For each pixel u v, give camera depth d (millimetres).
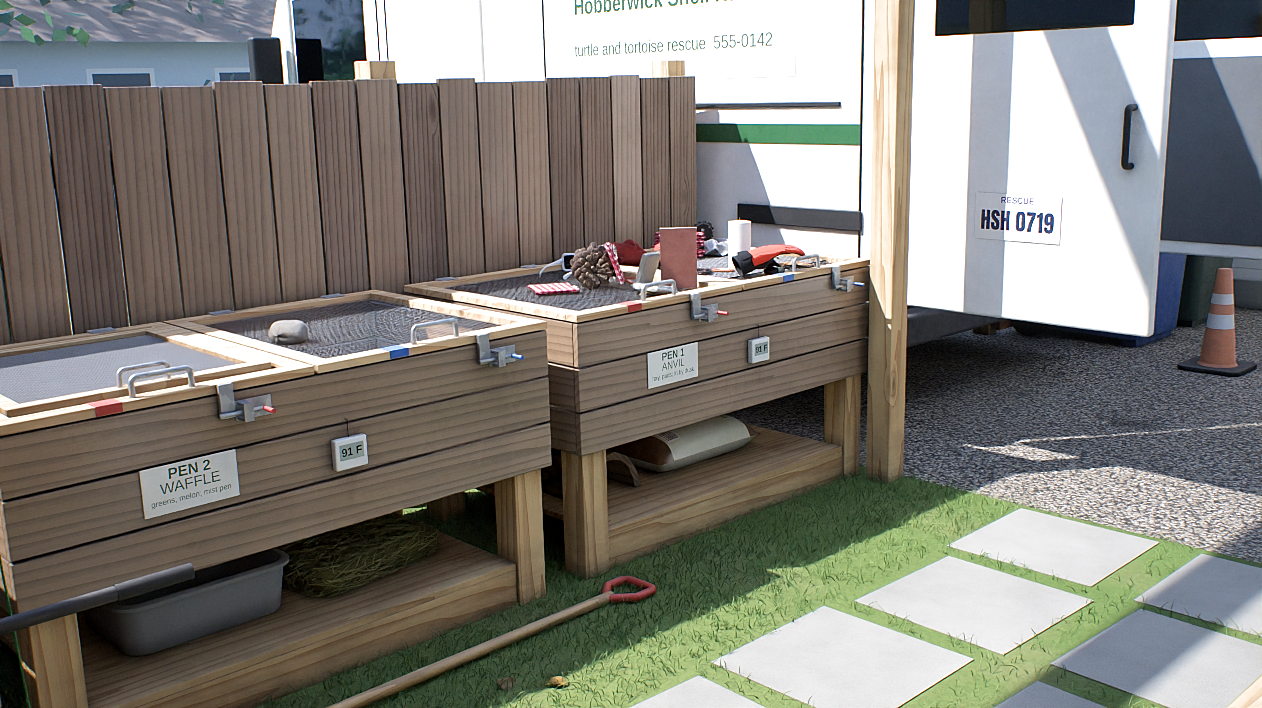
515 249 4003
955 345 6108
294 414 2579
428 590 2957
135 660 2625
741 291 3544
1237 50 4995
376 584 3001
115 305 3119
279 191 3391
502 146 3908
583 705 2620
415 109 3662
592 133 4167
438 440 2852
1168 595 3095
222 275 3309
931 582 3213
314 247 3491
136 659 2629
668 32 4760
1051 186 3761
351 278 3589
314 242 3488
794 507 3819
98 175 3045
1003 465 4182
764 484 3789
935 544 3484
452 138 3769
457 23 5733
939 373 5528
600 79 4158
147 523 2387
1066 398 5040
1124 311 3654
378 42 6234
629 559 3408
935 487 3975
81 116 2997
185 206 3210
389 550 3060
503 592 3099
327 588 2929
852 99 4189
